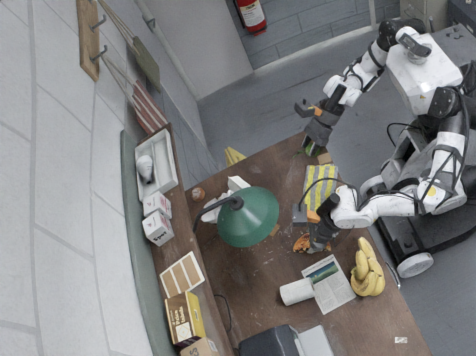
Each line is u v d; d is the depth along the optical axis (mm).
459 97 1125
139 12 1678
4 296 412
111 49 1082
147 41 1713
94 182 812
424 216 2277
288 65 2831
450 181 1171
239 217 1060
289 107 2706
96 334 650
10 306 417
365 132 2630
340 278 1421
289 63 2837
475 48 1176
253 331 1376
